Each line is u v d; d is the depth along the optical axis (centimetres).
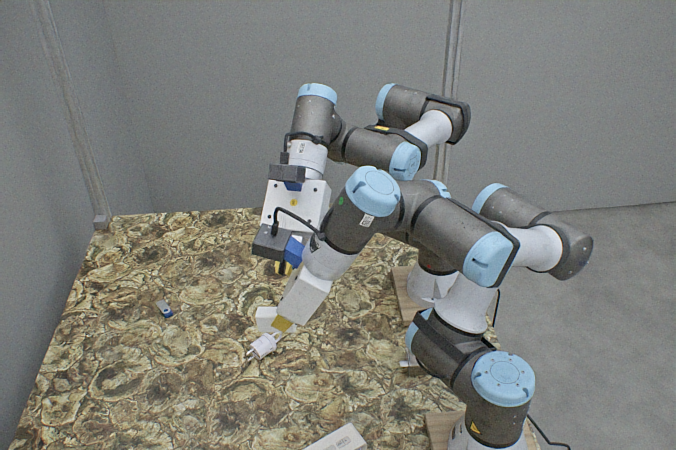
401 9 224.4
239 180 260.9
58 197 156.9
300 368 118.7
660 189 288.6
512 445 93.6
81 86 181.8
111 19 215.6
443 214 71.4
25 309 132.9
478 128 258.1
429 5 224.6
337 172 263.8
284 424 108.5
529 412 199.6
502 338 225.6
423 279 126.8
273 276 140.4
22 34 142.4
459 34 135.5
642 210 288.9
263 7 218.7
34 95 146.6
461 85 245.3
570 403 202.1
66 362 120.8
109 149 205.8
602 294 243.5
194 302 133.9
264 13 220.0
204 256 146.6
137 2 213.1
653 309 236.4
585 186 282.8
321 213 89.8
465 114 109.4
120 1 212.3
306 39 227.3
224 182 260.7
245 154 253.7
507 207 88.4
